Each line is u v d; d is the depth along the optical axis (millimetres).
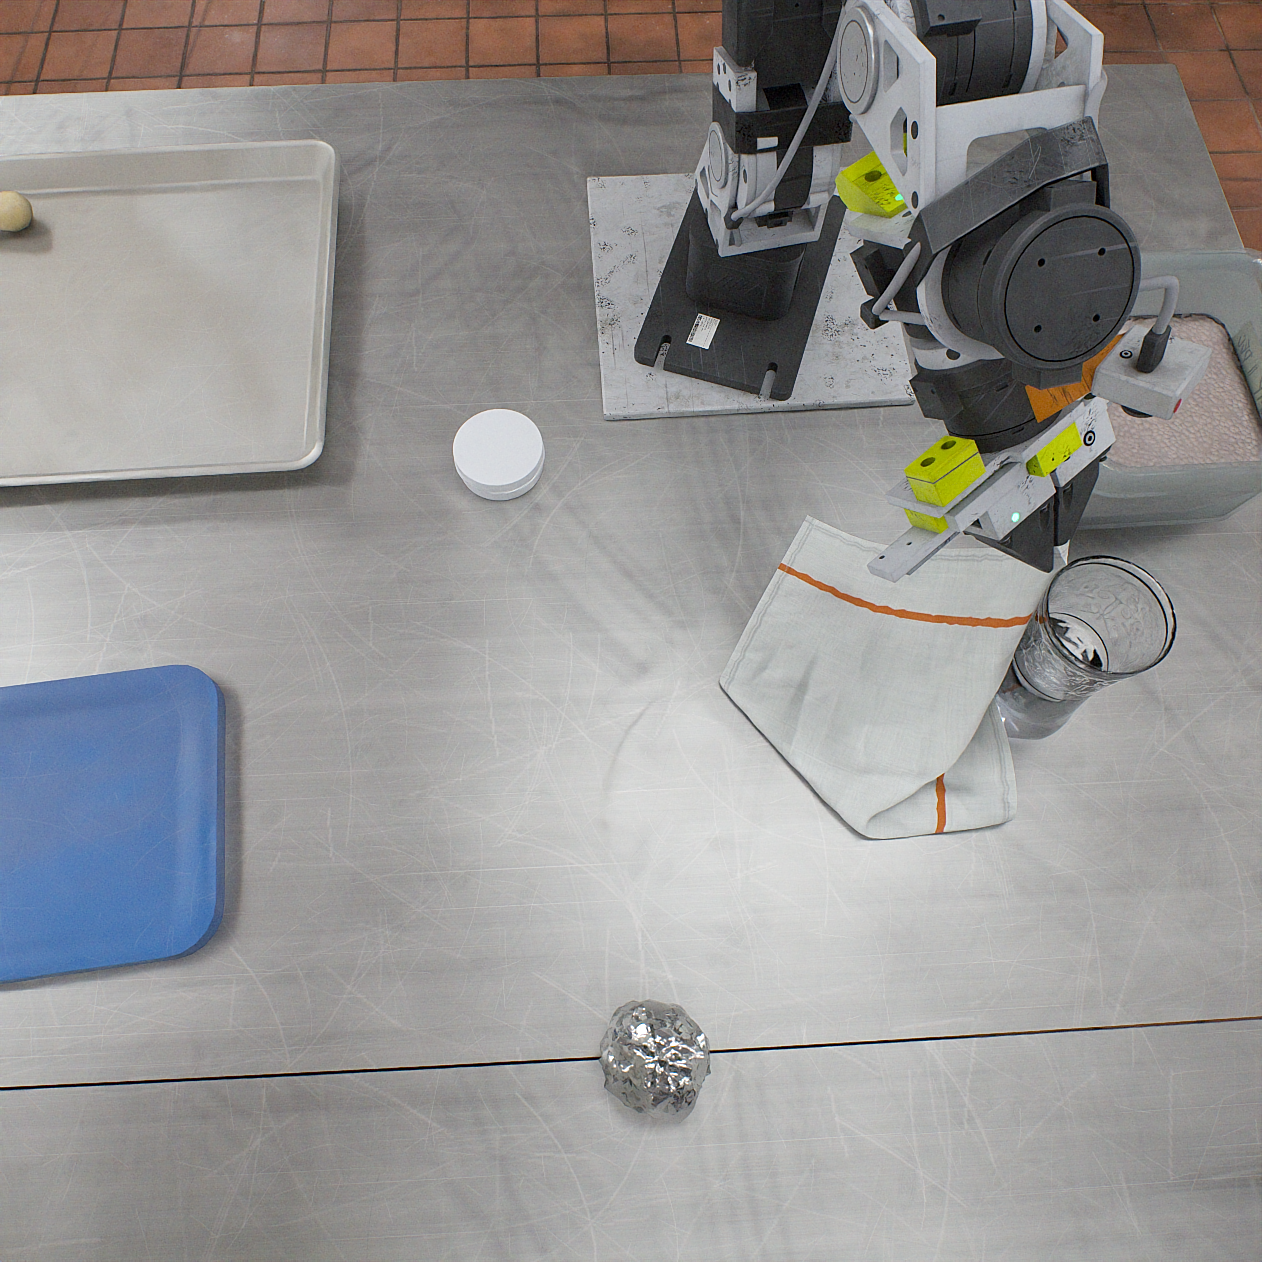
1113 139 884
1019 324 378
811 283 793
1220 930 626
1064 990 611
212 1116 579
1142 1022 605
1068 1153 577
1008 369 464
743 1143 577
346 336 792
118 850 625
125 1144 573
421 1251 555
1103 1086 591
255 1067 590
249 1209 561
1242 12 2288
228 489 738
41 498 734
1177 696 685
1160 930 625
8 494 735
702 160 707
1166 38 2250
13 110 883
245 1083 586
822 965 615
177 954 600
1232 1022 605
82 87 2153
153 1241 555
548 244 830
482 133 878
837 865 639
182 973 609
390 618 700
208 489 738
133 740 652
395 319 799
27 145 867
